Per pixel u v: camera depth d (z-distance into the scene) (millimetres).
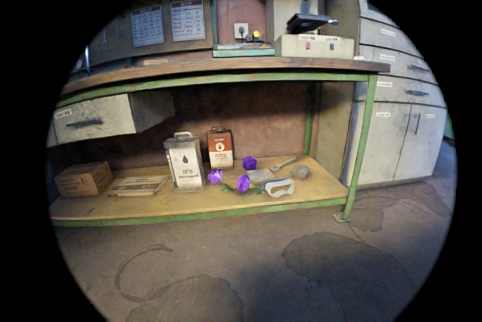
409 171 1208
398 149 1116
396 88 940
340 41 704
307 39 691
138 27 954
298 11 874
